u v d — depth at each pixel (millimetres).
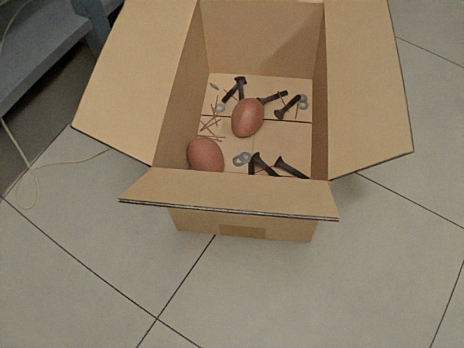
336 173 471
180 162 650
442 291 605
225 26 724
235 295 622
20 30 673
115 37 513
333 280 627
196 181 453
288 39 735
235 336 590
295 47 751
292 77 825
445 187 699
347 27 568
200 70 746
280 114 759
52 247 670
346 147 475
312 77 818
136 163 750
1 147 785
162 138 535
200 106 777
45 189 730
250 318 603
